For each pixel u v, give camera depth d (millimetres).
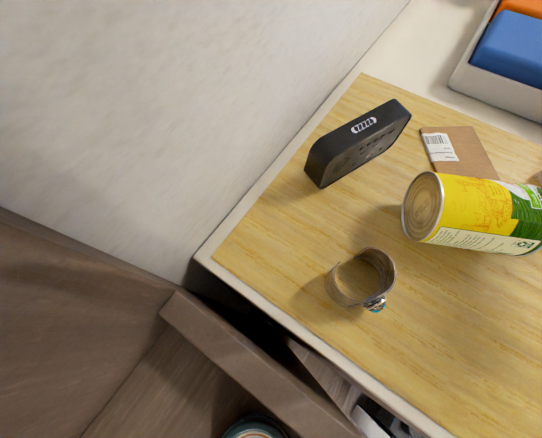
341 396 945
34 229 98
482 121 365
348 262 268
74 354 149
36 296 106
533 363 227
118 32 101
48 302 113
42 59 86
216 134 194
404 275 262
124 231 164
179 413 225
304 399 191
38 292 106
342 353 229
